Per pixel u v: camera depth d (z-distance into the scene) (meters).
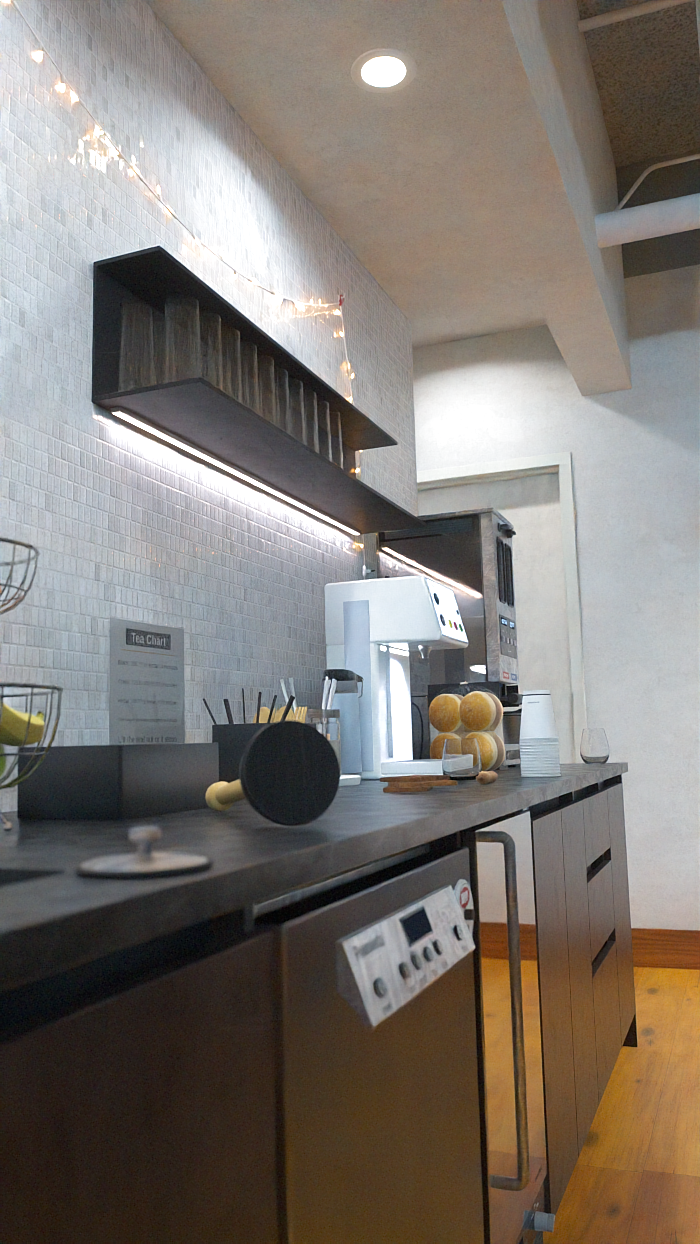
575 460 4.368
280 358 2.191
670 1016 3.288
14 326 1.536
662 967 3.971
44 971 0.515
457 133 2.451
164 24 2.047
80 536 1.655
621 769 2.933
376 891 1.028
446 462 4.599
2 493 1.483
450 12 2.036
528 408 4.478
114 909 0.576
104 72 1.823
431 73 2.225
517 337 4.538
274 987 0.823
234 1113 0.723
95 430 1.717
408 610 2.282
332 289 2.849
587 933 2.261
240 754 1.764
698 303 4.243
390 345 3.319
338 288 2.896
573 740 4.322
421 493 4.729
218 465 2.087
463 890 1.311
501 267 3.164
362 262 3.108
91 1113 0.571
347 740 2.202
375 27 2.074
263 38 2.098
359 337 3.035
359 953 0.940
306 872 0.825
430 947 1.105
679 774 4.051
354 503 2.496
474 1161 1.287
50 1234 0.531
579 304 3.451
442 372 4.659
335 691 2.211
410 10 2.027
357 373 2.993
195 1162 0.670
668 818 4.047
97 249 1.762
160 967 0.680
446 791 1.681
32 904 0.567
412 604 2.280
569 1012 1.984
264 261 2.425
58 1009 0.575
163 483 1.912
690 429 4.195
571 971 2.038
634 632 4.186
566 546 4.327
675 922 3.989
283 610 2.377
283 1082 0.810
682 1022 3.214
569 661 4.317
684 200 3.290
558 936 1.934
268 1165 0.765
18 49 1.592
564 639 4.388
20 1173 0.513
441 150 2.522
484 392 4.568
